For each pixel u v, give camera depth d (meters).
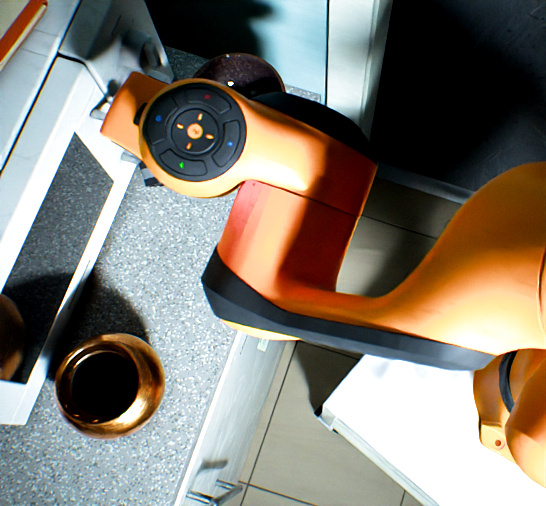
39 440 0.934
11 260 0.753
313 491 1.803
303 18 1.276
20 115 0.755
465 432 1.060
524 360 0.885
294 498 1.797
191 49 1.519
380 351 0.521
